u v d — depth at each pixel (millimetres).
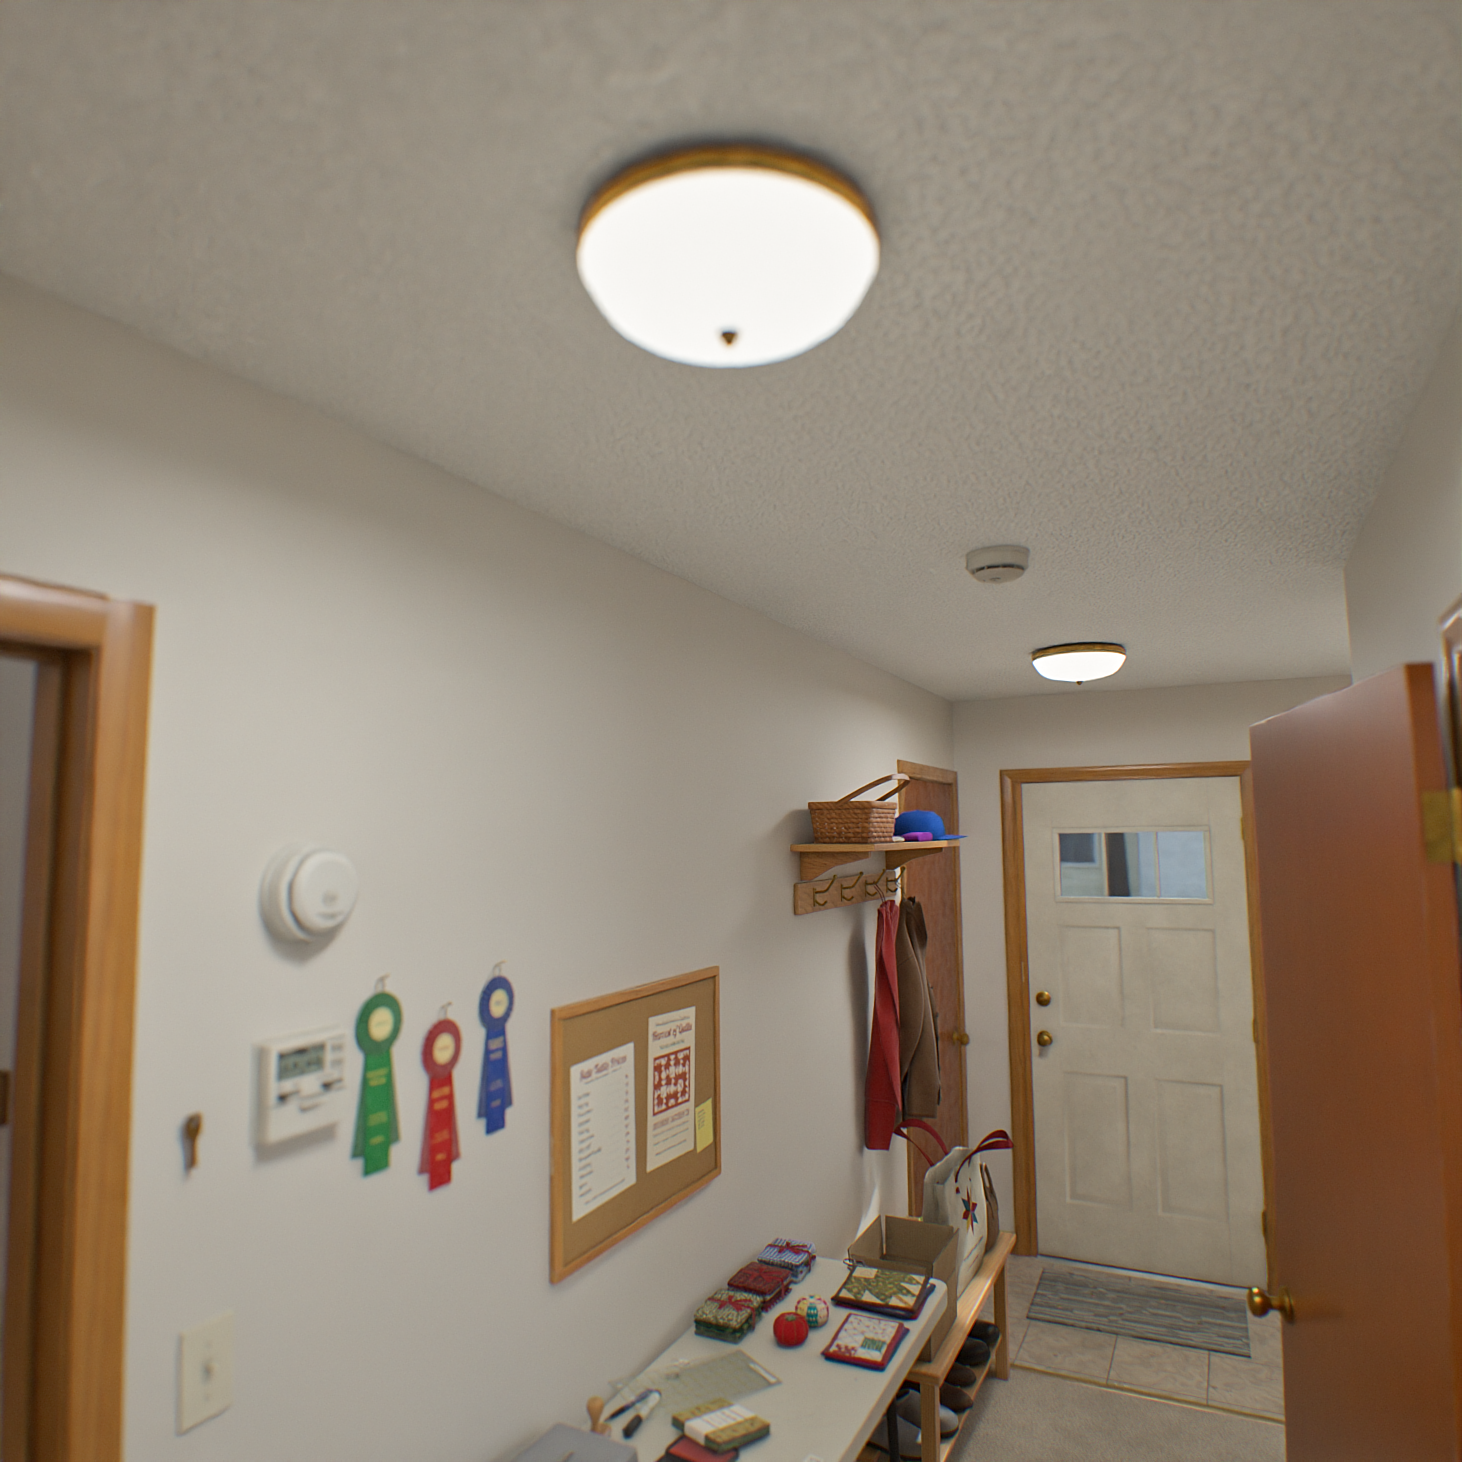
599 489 1716
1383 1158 1352
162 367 1178
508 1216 1647
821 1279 2351
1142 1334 3503
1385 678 1300
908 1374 2489
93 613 1079
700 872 2317
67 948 1063
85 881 1065
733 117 819
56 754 1094
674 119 821
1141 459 1594
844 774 3229
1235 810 4004
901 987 3370
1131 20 717
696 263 884
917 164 879
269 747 1287
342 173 881
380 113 807
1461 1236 1157
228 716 1235
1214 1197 3909
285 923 1254
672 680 2251
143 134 823
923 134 841
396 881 1471
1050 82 780
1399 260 1026
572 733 1894
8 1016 1255
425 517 1570
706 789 2368
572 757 1889
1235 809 4005
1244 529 1971
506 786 1711
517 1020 1700
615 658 2044
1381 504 1729
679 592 2304
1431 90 782
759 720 2661
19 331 1032
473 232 974
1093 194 922
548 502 1780
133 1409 1069
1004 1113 4307
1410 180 895
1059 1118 4202
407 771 1505
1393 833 1291
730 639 2531
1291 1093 1781
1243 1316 3612
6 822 1296
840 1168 3004
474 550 1671
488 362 1247
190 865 1177
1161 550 2119
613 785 2010
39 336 1050
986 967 4400
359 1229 1368
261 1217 1231
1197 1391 3141
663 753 2196
